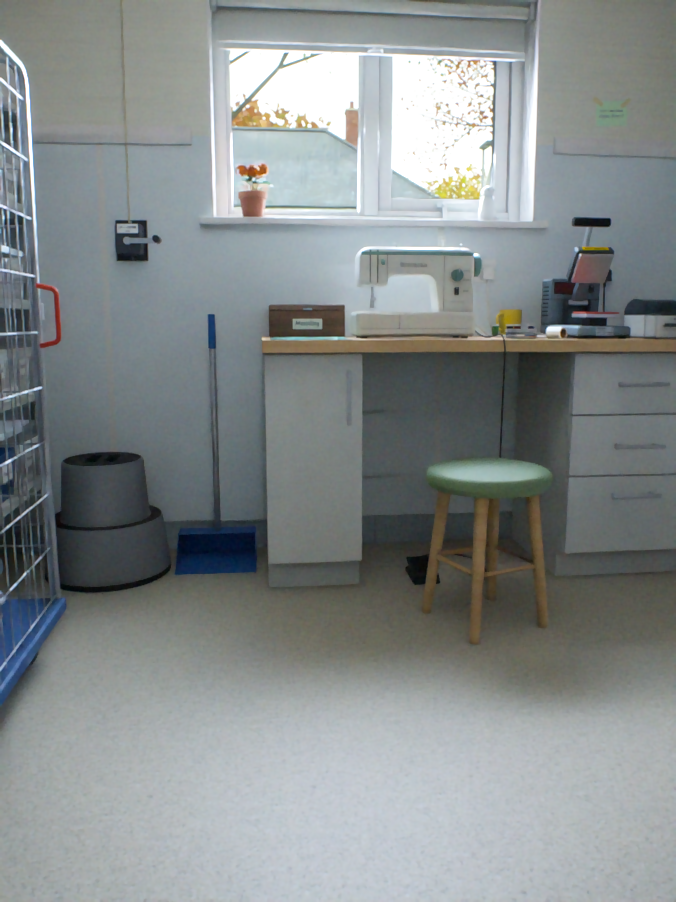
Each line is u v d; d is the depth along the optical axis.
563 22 2.645
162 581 2.467
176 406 2.739
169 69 2.535
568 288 2.575
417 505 2.904
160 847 1.210
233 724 1.589
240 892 1.113
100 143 2.553
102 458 2.492
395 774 1.411
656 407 2.376
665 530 2.455
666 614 2.178
